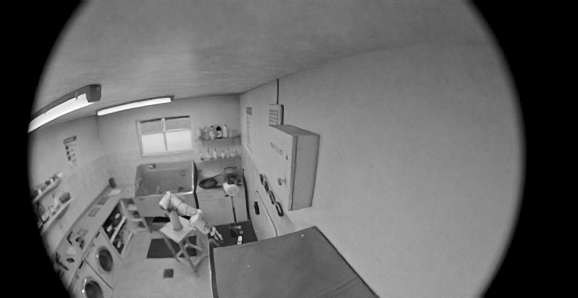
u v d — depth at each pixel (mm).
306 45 354
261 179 1430
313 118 638
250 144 2051
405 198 283
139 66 351
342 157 497
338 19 200
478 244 91
